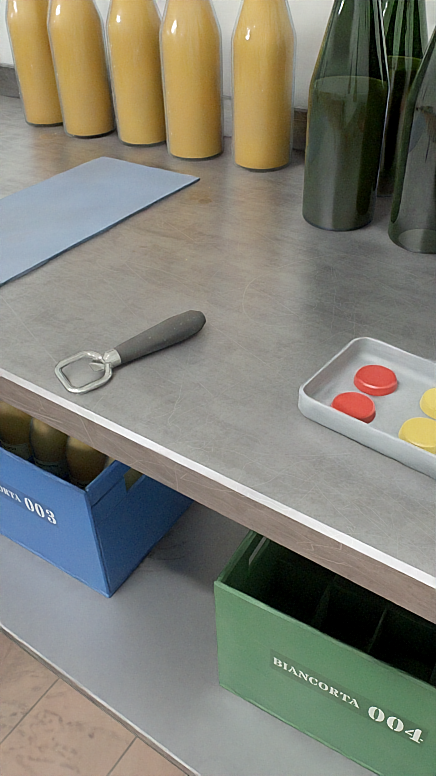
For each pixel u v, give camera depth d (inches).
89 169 35.91
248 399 19.71
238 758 37.05
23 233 29.37
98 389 20.30
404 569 14.82
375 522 15.80
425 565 14.77
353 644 41.96
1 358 21.79
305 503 16.35
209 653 42.22
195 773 36.55
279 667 34.93
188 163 36.75
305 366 20.99
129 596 45.79
